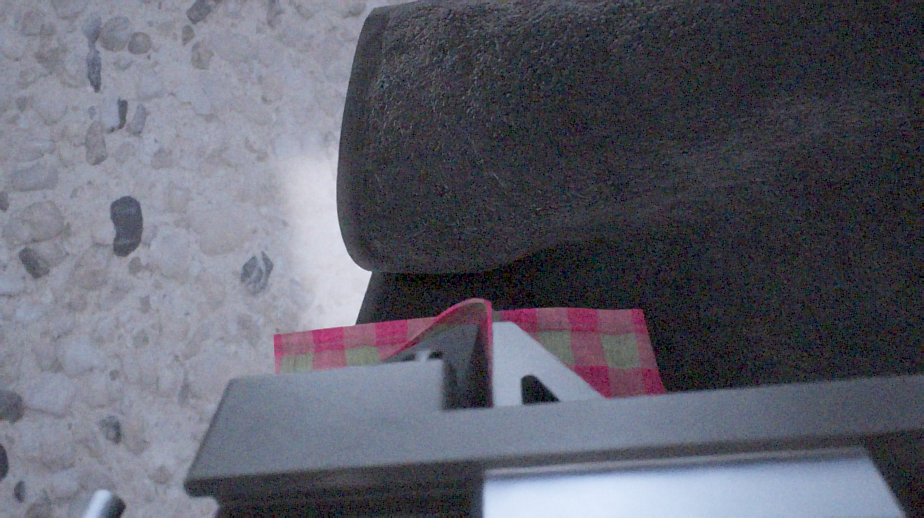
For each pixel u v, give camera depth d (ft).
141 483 0.808
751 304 0.655
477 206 0.605
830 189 0.534
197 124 0.857
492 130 0.567
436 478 0.236
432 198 0.619
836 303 0.584
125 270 0.837
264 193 0.846
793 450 0.220
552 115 0.531
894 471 0.224
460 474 0.234
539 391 0.376
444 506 0.252
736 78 0.452
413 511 0.253
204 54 0.868
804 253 0.588
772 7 0.429
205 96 0.861
